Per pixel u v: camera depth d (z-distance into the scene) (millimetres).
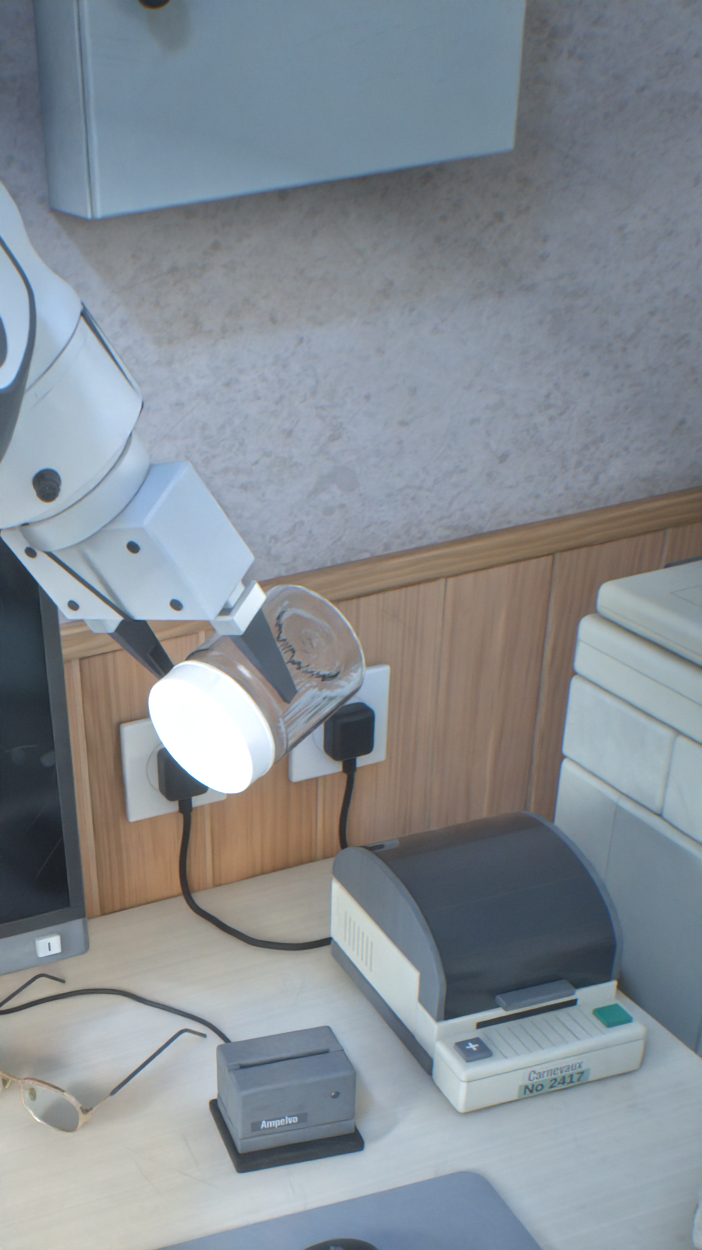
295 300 964
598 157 971
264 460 1018
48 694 843
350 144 834
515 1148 896
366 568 1074
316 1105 890
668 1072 938
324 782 1172
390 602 1099
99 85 781
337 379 1002
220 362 972
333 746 1115
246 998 1056
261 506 1036
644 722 1025
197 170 818
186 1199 891
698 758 979
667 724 1006
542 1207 852
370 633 1108
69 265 911
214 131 810
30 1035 1048
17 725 848
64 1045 1034
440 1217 849
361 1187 883
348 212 943
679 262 1028
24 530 613
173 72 788
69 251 907
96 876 1158
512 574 1117
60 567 652
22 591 805
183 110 799
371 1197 869
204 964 1098
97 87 781
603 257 1010
